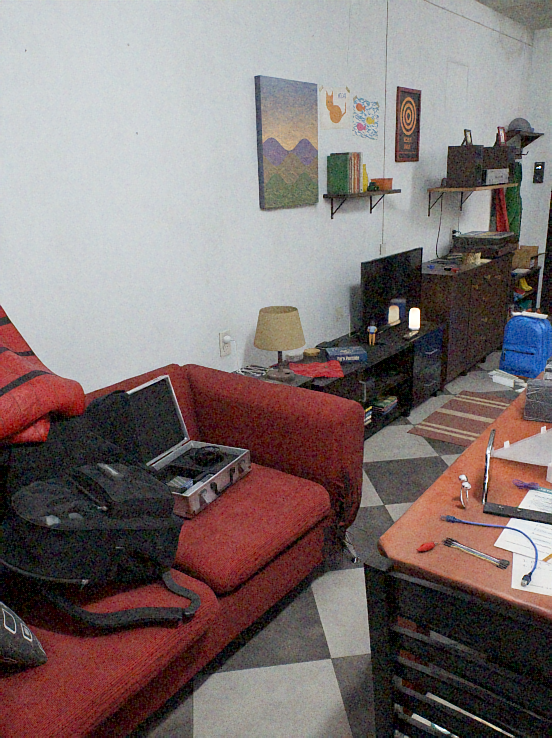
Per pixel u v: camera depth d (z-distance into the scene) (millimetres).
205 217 2666
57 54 2015
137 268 2417
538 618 1042
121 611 1514
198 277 2691
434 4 3973
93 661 1391
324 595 2210
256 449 2380
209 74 2552
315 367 3133
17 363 1785
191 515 1921
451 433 3501
